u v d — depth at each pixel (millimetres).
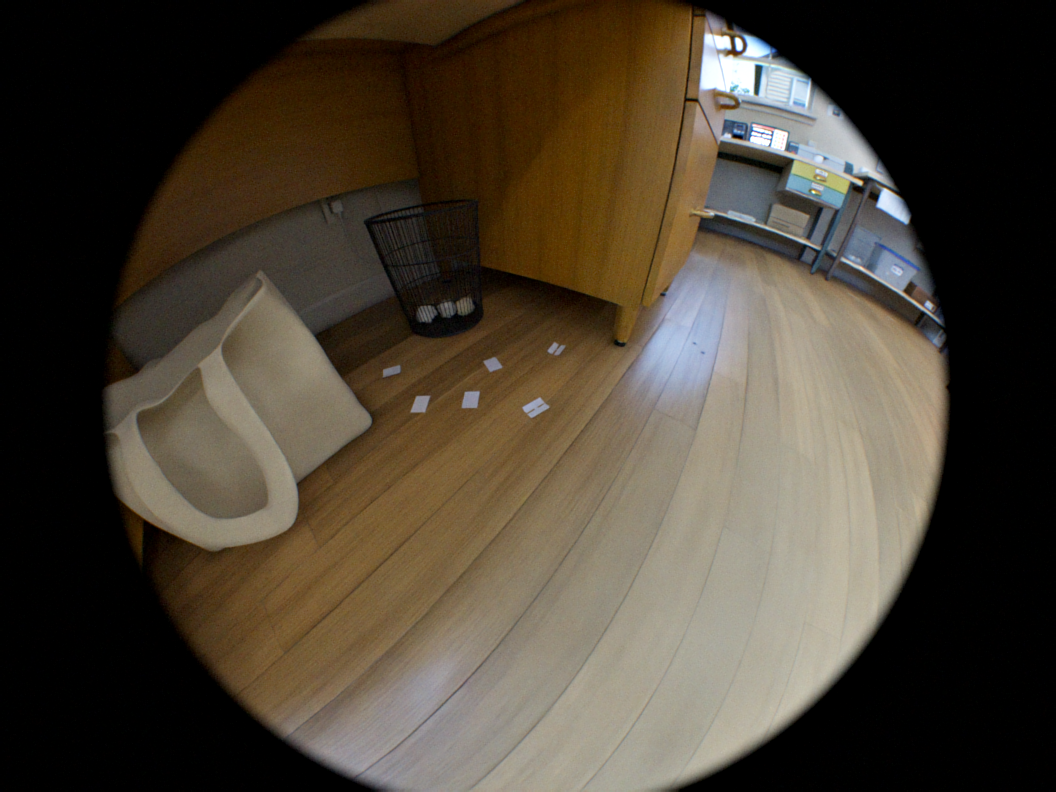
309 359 278
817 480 291
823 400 414
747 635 176
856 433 340
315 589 225
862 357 540
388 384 485
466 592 241
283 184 357
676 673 167
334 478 336
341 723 123
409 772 98
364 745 111
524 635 210
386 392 468
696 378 474
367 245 664
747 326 633
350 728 122
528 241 526
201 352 216
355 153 435
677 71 179
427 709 152
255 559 235
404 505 312
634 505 305
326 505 305
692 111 209
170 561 186
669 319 646
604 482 331
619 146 299
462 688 170
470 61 300
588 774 103
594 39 194
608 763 110
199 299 360
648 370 493
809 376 473
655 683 163
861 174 659
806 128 907
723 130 1183
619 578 245
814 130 870
